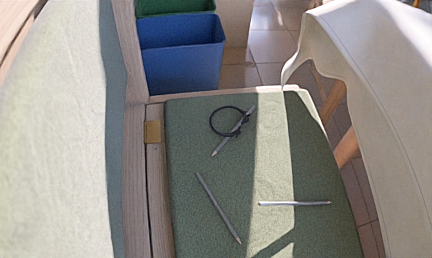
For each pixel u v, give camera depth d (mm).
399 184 356
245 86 1261
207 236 429
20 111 124
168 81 945
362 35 405
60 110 180
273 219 451
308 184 493
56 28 173
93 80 270
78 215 188
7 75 134
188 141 535
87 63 250
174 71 907
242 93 618
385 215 383
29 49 148
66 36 191
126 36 460
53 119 167
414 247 299
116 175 335
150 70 883
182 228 435
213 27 985
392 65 353
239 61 1360
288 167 513
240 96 609
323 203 463
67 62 196
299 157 527
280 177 500
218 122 565
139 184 512
